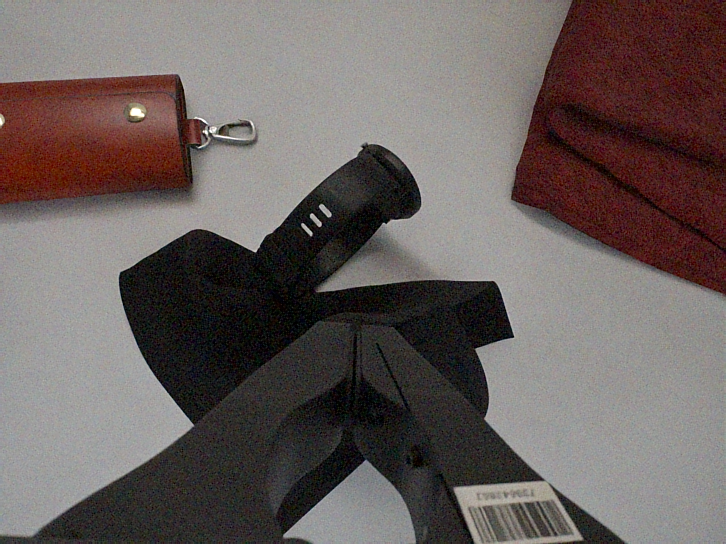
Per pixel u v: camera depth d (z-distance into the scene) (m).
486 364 0.252
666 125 0.269
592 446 0.248
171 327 0.233
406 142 0.284
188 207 0.253
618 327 0.270
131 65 0.272
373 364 0.101
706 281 0.281
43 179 0.225
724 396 0.267
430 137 0.288
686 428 0.259
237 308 0.208
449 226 0.273
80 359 0.224
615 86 0.275
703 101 0.286
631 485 0.245
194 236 0.221
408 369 0.100
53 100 0.230
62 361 0.222
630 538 0.238
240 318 0.209
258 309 0.213
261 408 0.085
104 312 0.231
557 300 0.269
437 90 0.299
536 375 0.255
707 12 0.306
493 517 0.068
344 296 0.239
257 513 0.065
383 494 0.226
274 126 0.274
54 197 0.235
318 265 0.252
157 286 0.234
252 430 0.080
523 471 0.077
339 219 0.182
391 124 0.287
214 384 0.228
